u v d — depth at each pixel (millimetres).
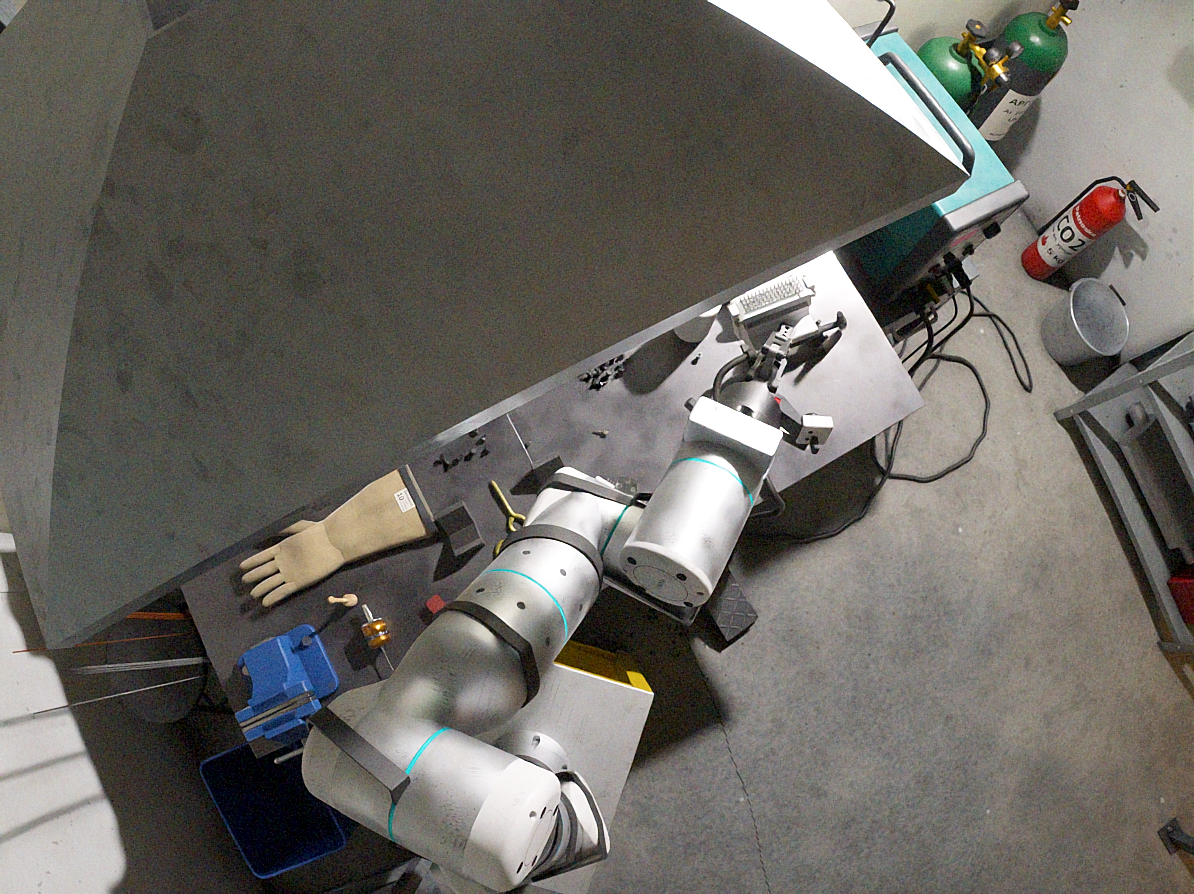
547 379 472
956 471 2137
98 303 342
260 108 329
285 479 437
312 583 1172
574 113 391
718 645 2025
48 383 367
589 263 441
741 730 1973
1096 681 1989
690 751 1960
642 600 770
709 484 696
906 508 2112
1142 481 1925
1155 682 1984
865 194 485
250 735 1014
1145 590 2053
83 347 349
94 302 340
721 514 685
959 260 1506
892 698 1991
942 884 1855
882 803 1921
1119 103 1677
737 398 777
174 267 351
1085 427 2050
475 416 467
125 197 322
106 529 404
